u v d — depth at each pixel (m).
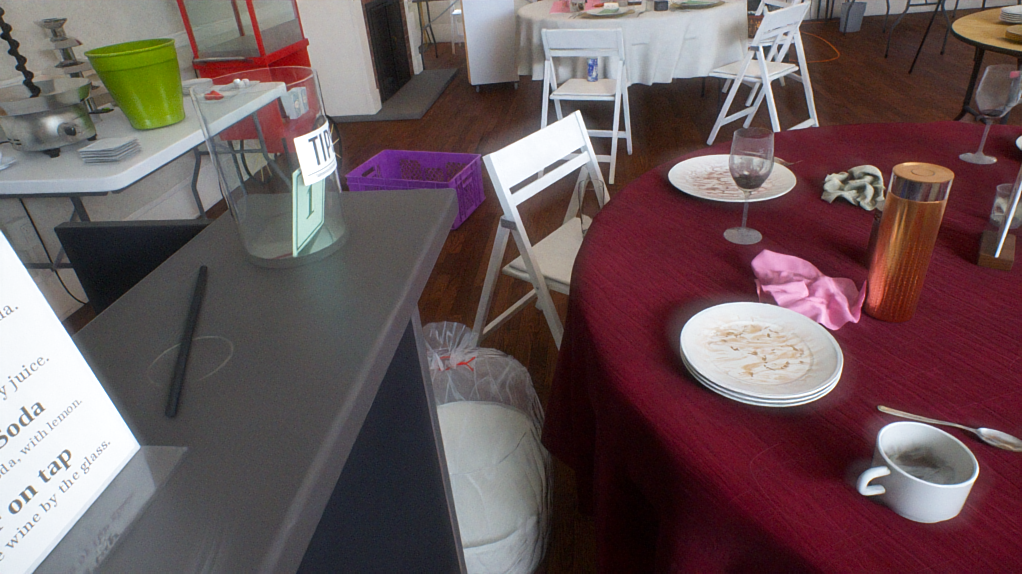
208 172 3.545
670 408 0.770
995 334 0.856
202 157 3.513
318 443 0.342
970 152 1.432
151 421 0.369
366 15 4.845
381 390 0.626
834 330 0.892
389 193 0.660
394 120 4.872
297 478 0.321
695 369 0.802
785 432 0.729
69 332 2.480
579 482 1.073
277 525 0.296
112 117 2.507
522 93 5.304
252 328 0.450
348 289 0.489
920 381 0.786
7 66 2.363
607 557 0.947
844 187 1.287
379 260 0.528
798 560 0.596
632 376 0.829
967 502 0.628
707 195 1.303
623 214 1.263
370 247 0.551
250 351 0.425
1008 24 2.619
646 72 3.666
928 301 0.935
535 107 4.881
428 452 0.792
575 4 3.834
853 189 1.264
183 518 0.304
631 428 0.806
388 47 5.293
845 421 0.736
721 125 3.755
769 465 0.685
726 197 1.301
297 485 0.317
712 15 3.615
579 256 1.143
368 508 0.585
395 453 0.665
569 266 1.747
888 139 1.547
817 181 1.357
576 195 2.015
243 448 0.343
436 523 0.825
